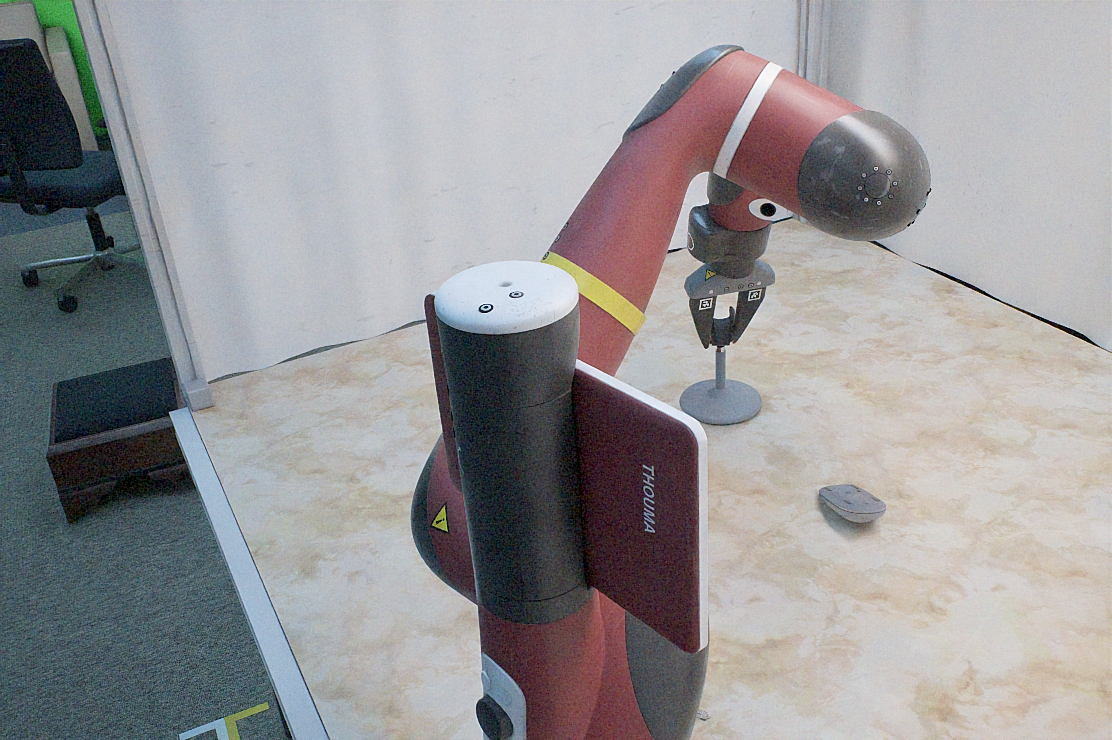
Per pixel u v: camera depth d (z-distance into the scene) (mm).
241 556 1396
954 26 1783
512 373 589
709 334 1514
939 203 1929
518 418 604
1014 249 1802
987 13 1721
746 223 1337
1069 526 1325
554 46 1848
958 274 1941
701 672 750
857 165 861
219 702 2247
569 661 698
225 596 2541
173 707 2244
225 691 2273
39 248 4631
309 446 1611
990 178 1813
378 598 1301
